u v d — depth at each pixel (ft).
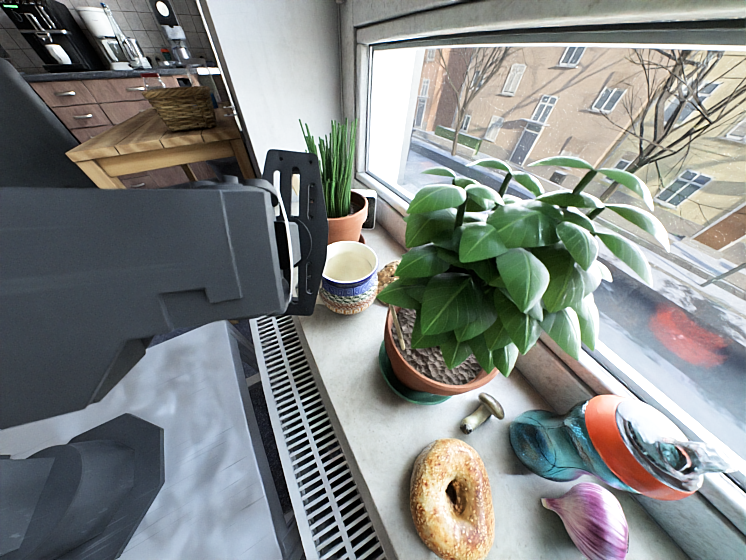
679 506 0.488
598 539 0.437
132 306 0.167
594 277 0.234
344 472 0.834
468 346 0.402
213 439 0.989
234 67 1.022
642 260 0.190
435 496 0.527
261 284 0.227
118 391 1.091
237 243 0.204
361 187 1.646
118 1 4.000
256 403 2.505
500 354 0.372
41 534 0.557
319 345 0.934
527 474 0.640
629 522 0.552
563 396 0.724
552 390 0.760
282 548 0.770
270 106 1.231
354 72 1.157
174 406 1.071
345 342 0.951
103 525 0.711
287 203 0.533
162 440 0.953
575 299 0.231
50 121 1.803
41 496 0.615
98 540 0.693
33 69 4.032
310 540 0.685
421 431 0.726
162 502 0.809
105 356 0.166
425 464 0.589
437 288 0.340
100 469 0.730
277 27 0.984
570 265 0.236
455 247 0.285
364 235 1.501
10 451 0.855
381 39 0.900
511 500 0.595
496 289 0.313
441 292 0.332
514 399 0.806
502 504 0.588
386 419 0.749
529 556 0.510
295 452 0.871
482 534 0.476
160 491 0.833
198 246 0.180
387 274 1.115
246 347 1.697
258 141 1.342
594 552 0.436
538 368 0.790
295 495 0.769
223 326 1.431
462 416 0.762
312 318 1.025
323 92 1.307
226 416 1.065
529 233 0.234
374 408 0.773
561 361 0.715
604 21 0.372
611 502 0.474
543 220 0.236
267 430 2.319
